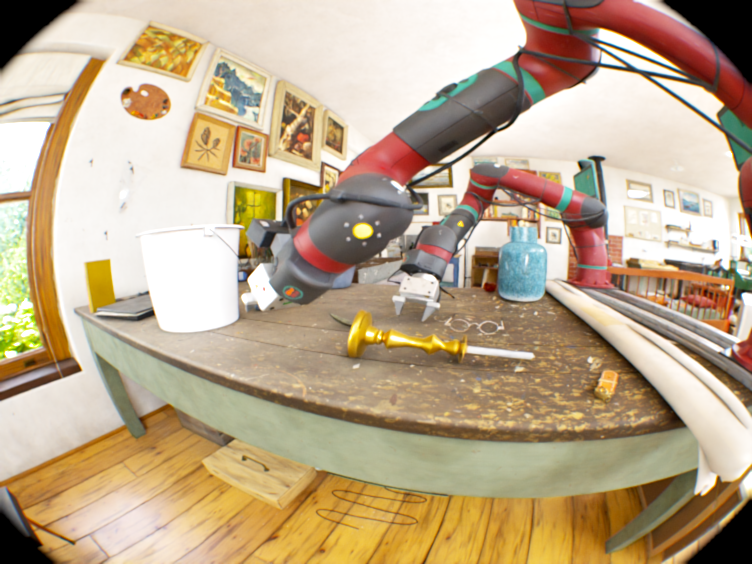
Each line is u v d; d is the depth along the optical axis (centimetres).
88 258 84.0
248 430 42.2
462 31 101.5
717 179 167.1
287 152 204.7
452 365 40.7
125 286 105.2
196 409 47.8
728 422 6.8
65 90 34.7
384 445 32.4
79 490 36.6
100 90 53.8
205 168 137.5
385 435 31.9
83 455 59.2
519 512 57.3
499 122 29.2
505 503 63.8
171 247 49.7
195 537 41.9
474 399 30.4
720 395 10.9
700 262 284.6
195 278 53.8
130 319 62.3
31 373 53.9
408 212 28.3
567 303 69.3
